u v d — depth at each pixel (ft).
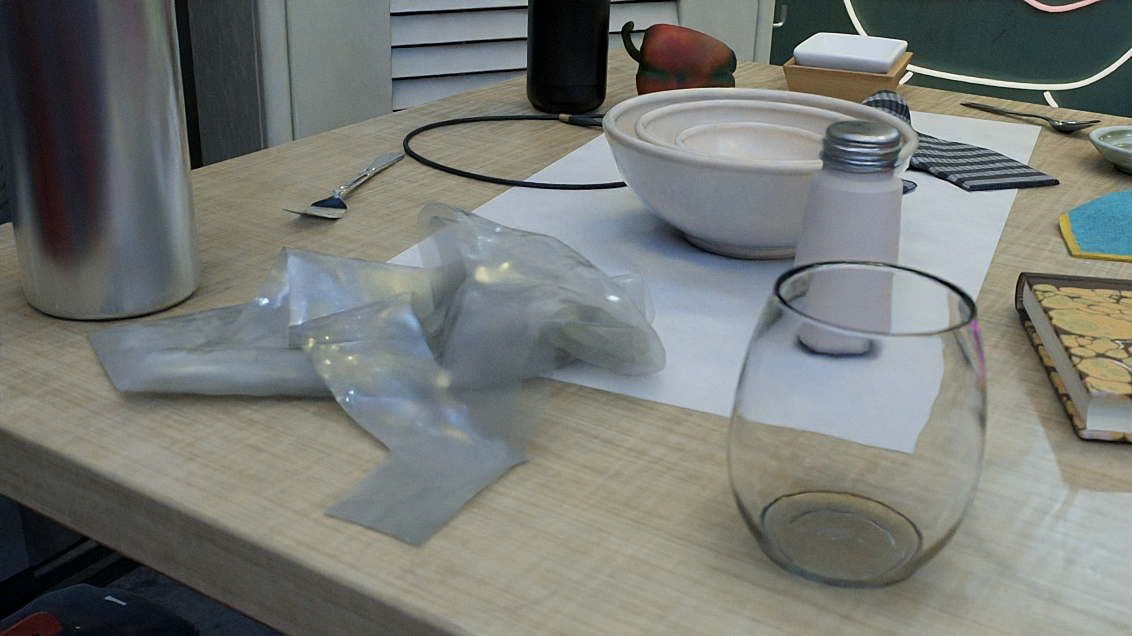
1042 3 5.769
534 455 1.733
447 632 1.385
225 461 1.693
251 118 4.273
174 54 2.054
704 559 1.511
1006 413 1.892
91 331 2.072
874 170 1.990
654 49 3.450
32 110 1.952
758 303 2.265
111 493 1.671
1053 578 1.495
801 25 6.440
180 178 2.115
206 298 2.216
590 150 3.178
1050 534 1.584
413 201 2.757
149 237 2.082
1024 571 1.507
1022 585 1.480
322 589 1.484
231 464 1.687
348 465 1.693
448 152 3.127
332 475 1.668
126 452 1.708
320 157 3.054
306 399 1.868
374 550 1.509
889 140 1.985
